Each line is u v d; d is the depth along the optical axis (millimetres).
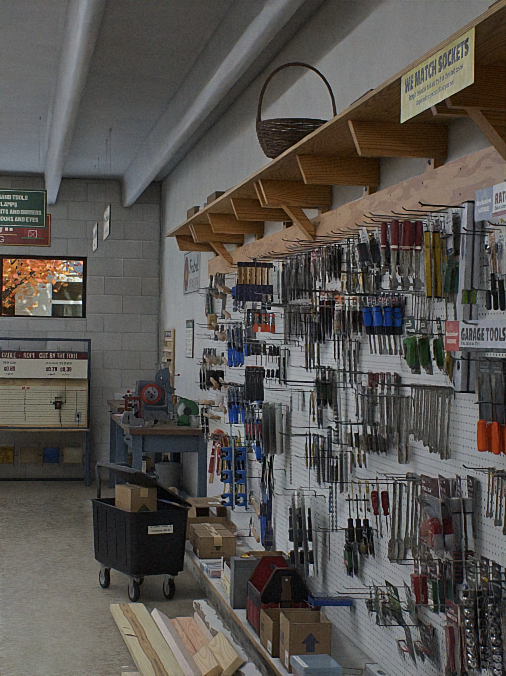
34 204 10088
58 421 13563
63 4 6636
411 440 4785
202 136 10930
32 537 9990
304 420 6593
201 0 6527
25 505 11858
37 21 7024
